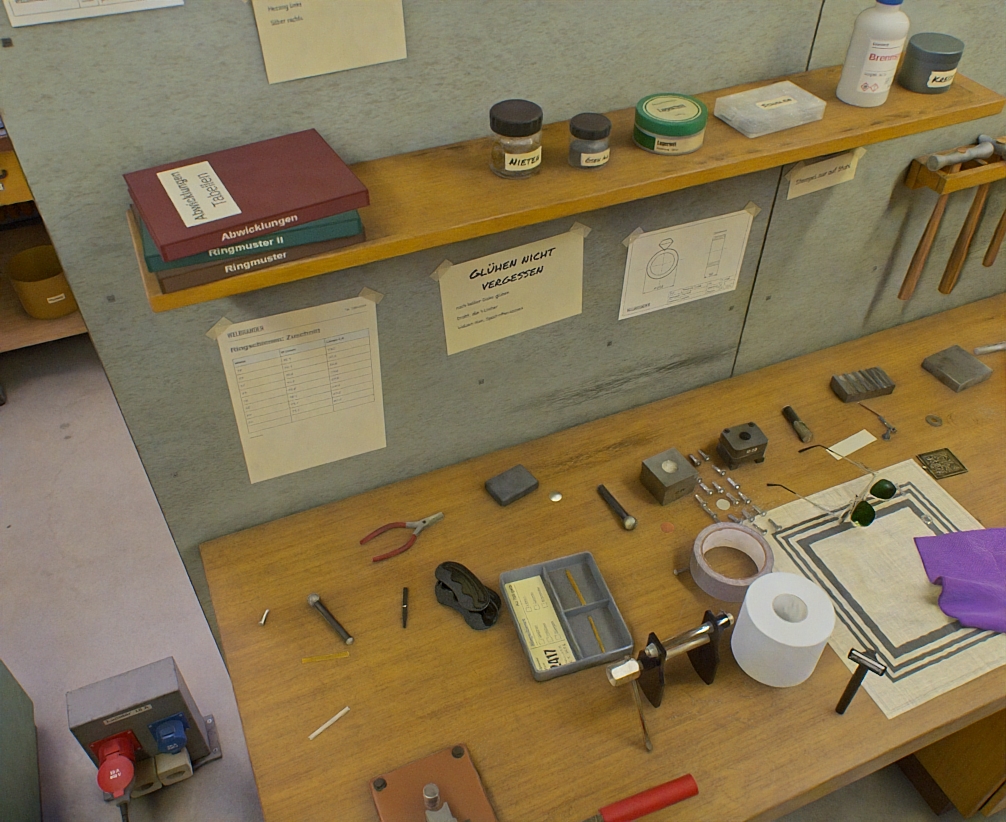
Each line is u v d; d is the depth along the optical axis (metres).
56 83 0.834
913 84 1.130
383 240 0.892
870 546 1.290
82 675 2.135
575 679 1.141
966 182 1.353
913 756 1.915
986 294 1.725
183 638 2.208
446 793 1.013
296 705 1.115
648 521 1.326
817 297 1.516
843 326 1.603
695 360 1.492
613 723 1.098
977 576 1.241
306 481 1.312
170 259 0.802
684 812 1.021
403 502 1.352
